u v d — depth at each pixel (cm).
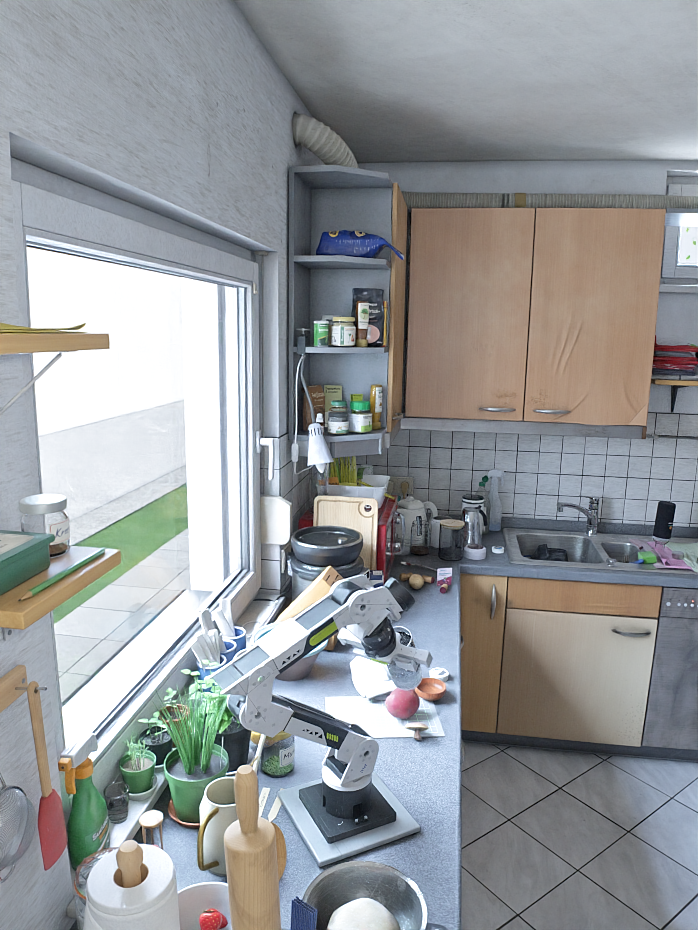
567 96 206.8
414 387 282.5
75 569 72.9
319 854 113.1
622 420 270.6
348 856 113.9
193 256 148.2
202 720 124.0
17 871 85.2
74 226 101.3
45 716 91.1
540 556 301.7
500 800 252.4
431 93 208.2
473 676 275.9
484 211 264.2
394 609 117.6
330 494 247.9
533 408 275.9
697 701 262.2
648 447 301.6
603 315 264.2
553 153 274.0
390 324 232.5
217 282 169.3
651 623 259.2
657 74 185.4
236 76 154.4
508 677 273.4
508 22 157.5
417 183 296.6
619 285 261.1
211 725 119.1
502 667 273.1
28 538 71.8
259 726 106.7
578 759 277.6
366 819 119.2
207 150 139.7
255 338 197.7
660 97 203.6
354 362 237.0
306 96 213.0
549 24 157.7
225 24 145.2
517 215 262.4
